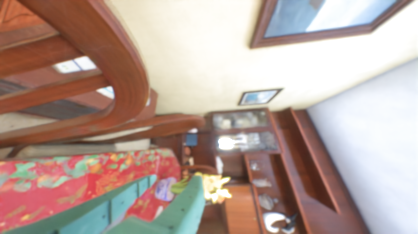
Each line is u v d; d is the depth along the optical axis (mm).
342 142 1472
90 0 57
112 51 82
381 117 1092
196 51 716
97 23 65
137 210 398
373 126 1157
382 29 629
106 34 71
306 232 1241
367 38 680
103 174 302
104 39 74
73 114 638
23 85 349
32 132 182
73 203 236
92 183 275
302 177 1604
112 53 83
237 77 1003
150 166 502
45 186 202
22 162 182
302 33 610
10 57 76
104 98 571
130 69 99
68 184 233
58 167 220
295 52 759
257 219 1250
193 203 57
